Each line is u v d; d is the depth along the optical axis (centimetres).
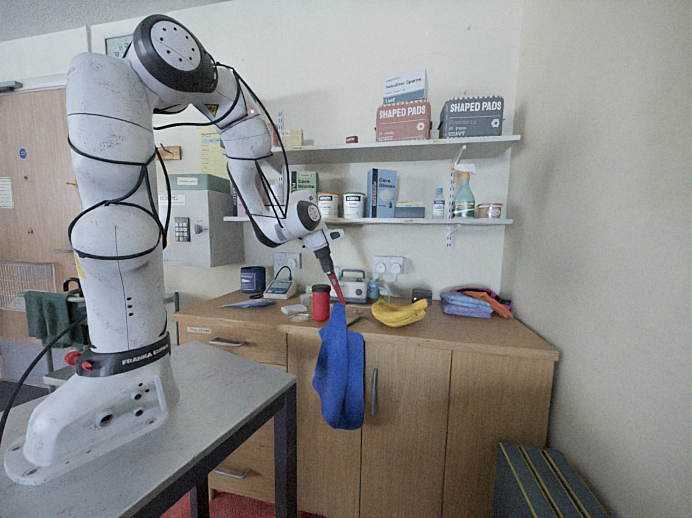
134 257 37.6
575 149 69.7
